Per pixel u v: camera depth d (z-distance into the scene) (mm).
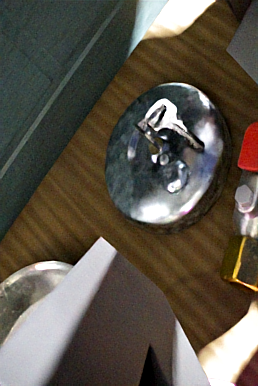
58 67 521
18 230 553
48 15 486
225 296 444
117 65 559
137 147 487
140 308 68
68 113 549
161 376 58
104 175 526
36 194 555
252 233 416
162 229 471
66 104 543
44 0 477
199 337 444
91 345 50
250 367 420
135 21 547
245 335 428
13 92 501
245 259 412
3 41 472
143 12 548
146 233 490
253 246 413
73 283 58
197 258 463
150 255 483
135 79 541
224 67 502
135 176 477
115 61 555
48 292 499
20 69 494
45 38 495
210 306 447
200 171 456
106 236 507
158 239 484
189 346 71
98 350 51
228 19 514
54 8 487
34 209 551
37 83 512
